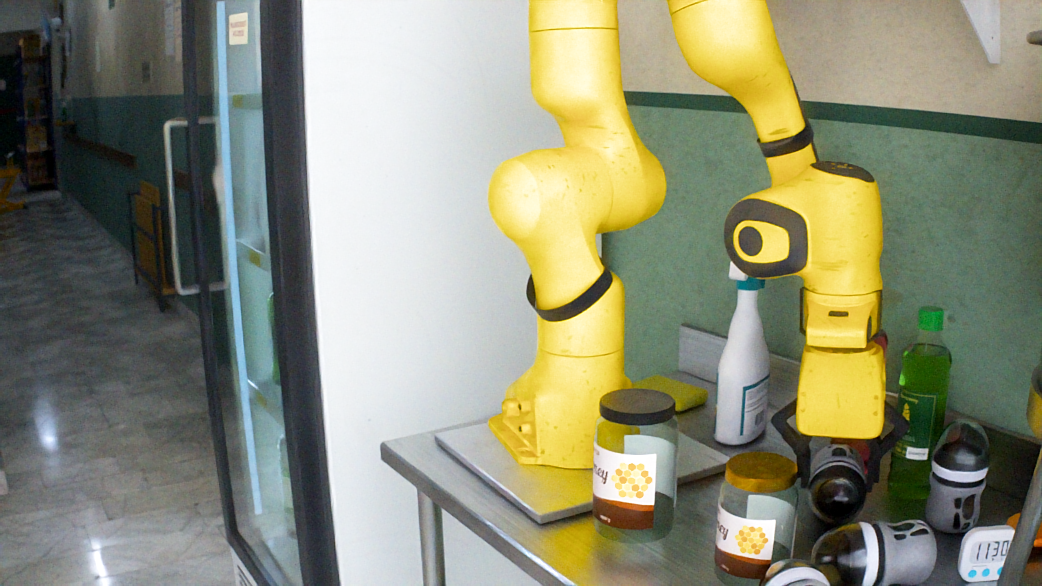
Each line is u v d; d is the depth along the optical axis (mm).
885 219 1200
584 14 1076
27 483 2944
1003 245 1045
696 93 1479
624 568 963
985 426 1083
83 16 7960
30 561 2427
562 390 1179
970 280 1095
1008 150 1018
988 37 981
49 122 12408
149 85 5270
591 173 1112
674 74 1516
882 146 1185
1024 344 1035
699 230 1523
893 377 1222
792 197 976
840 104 1234
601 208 1123
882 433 1233
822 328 930
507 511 1102
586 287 1140
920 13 1093
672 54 1512
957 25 1048
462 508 1121
